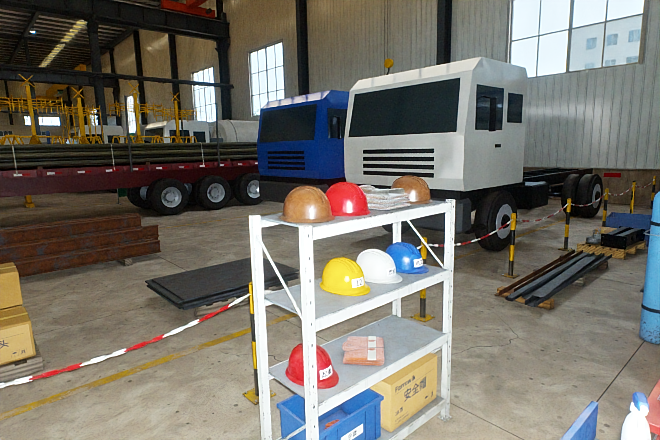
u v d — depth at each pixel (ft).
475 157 19.498
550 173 33.964
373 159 22.884
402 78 21.726
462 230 19.440
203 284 15.674
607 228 23.169
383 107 22.244
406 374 7.959
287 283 17.036
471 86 18.600
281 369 7.315
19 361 11.156
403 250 8.263
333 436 6.838
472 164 19.388
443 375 8.744
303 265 5.815
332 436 6.822
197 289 15.124
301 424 6.874
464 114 18.694
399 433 7.773
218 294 14.965
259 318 6.993
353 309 6.536
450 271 8.325
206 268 17.797
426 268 8.369
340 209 6.746
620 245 20.719
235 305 15.532
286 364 7.480
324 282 7.353
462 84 18.847
